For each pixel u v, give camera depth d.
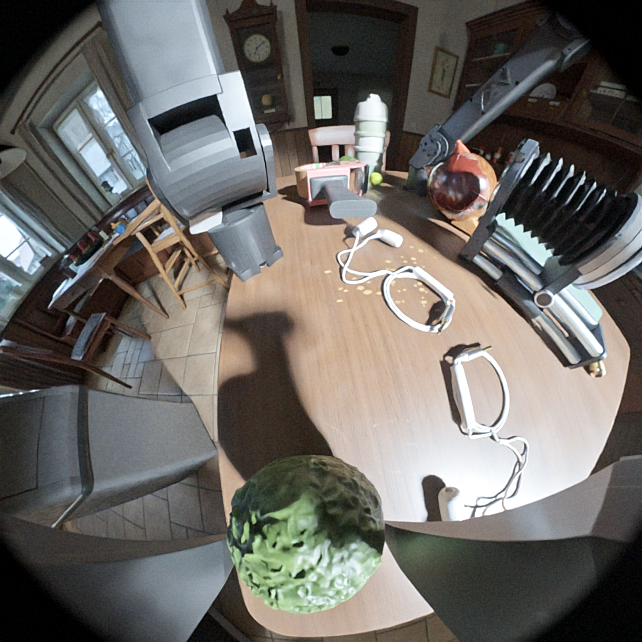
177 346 0.947
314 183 0.187
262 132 0.059
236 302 0.136
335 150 0.535
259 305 0.132
